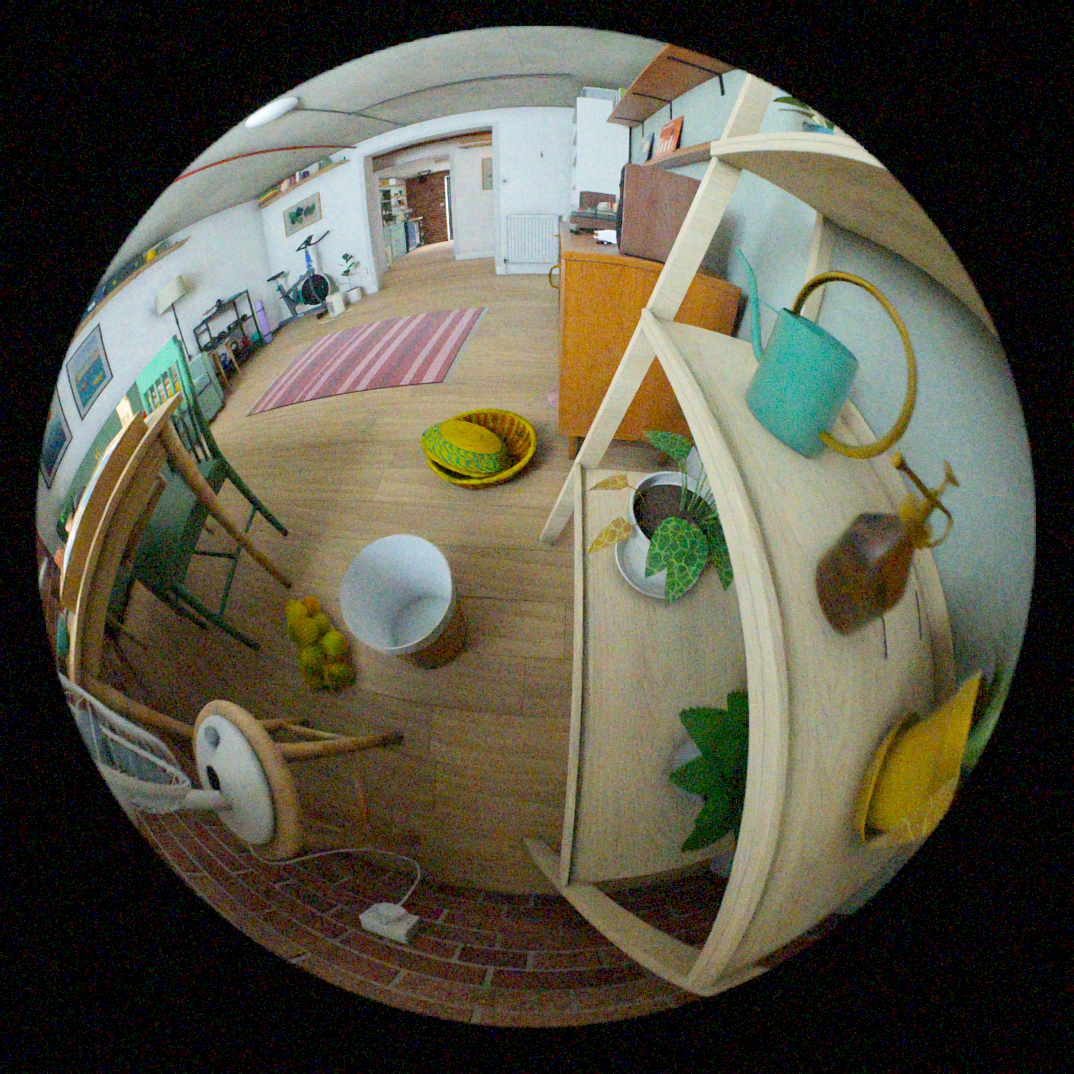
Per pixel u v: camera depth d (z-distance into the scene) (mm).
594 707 466
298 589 877
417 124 943
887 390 226
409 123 878
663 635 529
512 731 693
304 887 157
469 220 3022
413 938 136
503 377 1475
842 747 108
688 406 298
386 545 689
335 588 888
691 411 292
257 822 160
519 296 2242
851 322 258
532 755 658
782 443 273
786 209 255
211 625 754
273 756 257
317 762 580
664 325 418
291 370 1785
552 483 1108
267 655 739
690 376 302
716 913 165
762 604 169
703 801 266
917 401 163
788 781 108
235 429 1445
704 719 293
